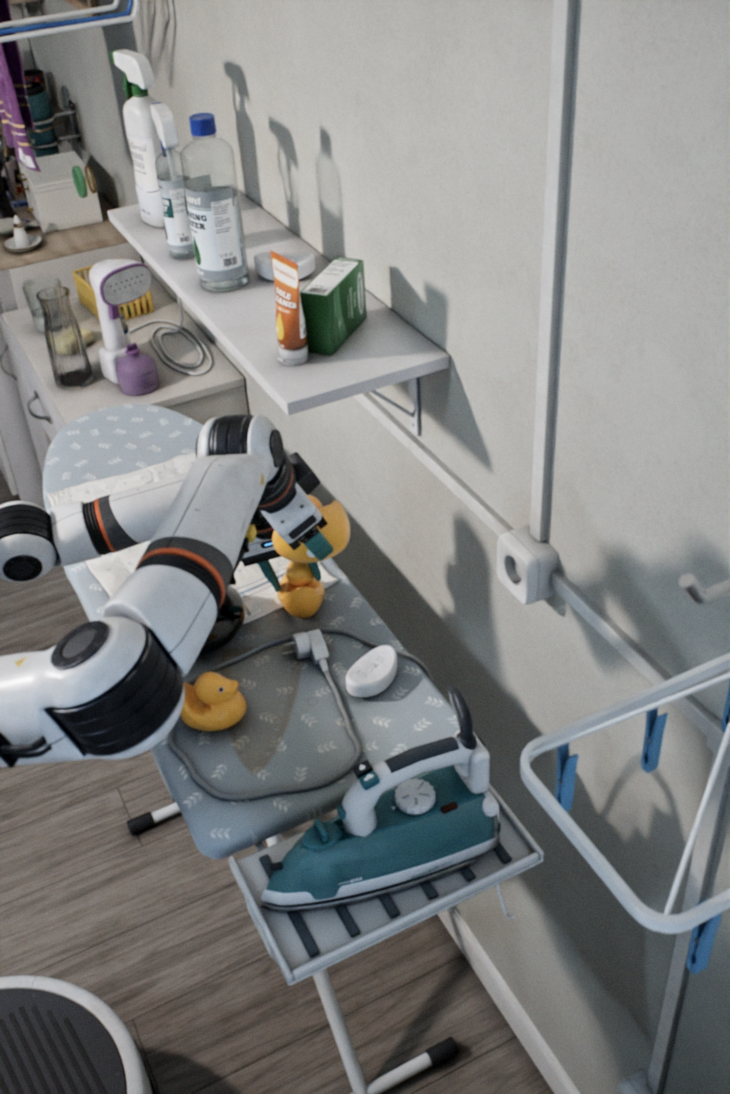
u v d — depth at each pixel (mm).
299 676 1556
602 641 1337
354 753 1437
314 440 2072
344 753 1438
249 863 1333
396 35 1322
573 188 1103
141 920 2308
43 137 2967
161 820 2501
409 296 1515
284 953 1234
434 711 1490
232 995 2164
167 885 2374
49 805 2565
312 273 1687
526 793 1695
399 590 1916
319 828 1240
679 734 1247
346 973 2189
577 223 1115
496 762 1765
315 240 1756
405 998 2141
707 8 872
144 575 866
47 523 1443
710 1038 1410
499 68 1152
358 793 1228
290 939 1248
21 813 2550
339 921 1263
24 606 3147
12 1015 1871
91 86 2761
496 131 1195
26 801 2577
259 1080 2027
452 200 1327
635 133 994
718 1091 1436
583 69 1031
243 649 1606
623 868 1479
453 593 1705
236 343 1512
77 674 787
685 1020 1457
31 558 1411
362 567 2055
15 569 1417
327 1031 2096
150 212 1853
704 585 1116
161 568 870
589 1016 1751
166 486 1452
